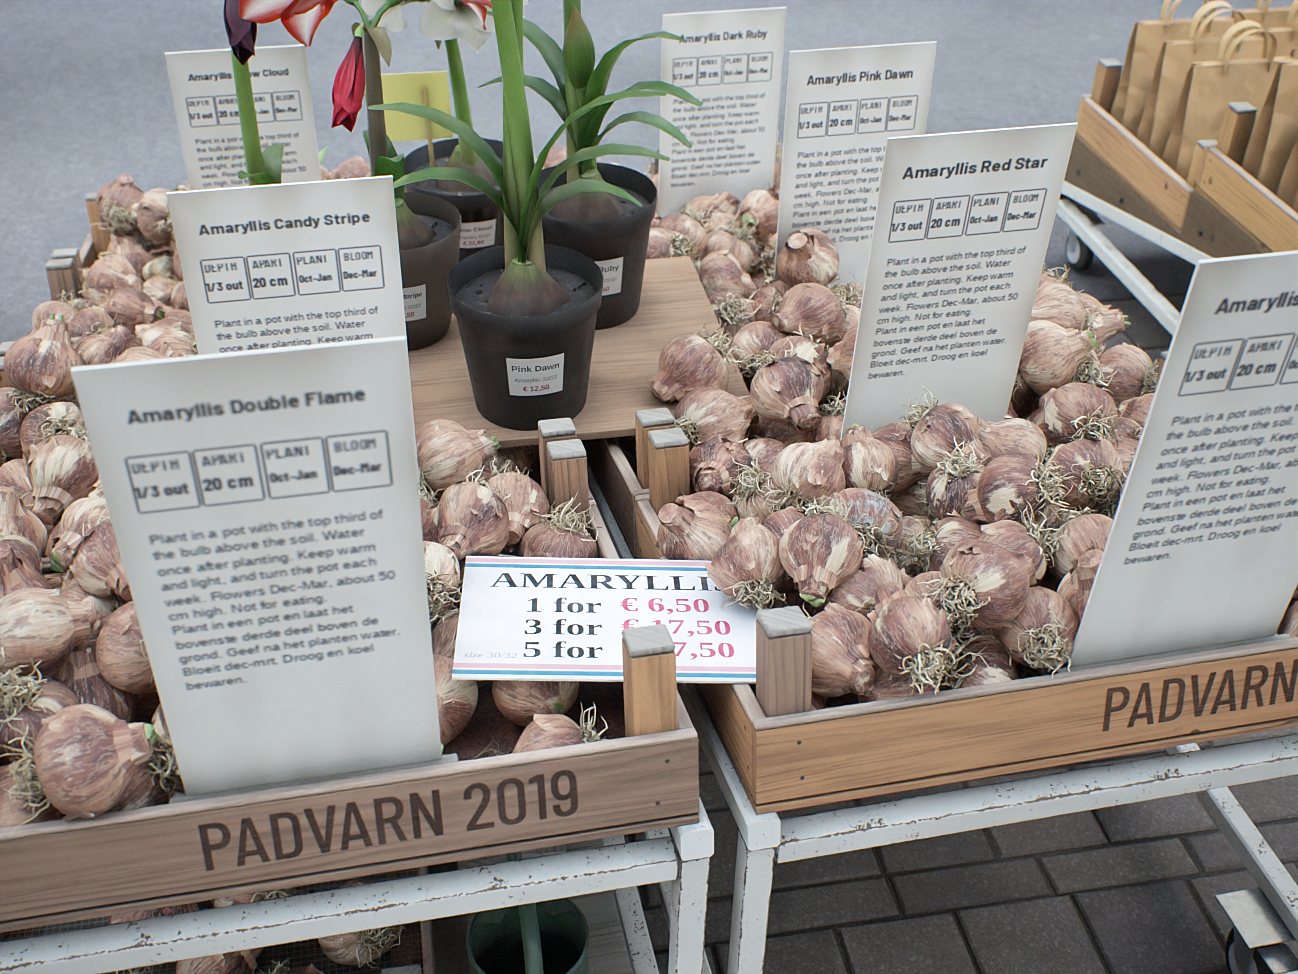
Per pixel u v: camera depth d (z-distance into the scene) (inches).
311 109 94.48
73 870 47.60
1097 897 78.75
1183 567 51.86
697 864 52.75
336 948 65.40
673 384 73.62
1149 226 118.65
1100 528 56.67
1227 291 43.86
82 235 138.59
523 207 67.82
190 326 88.23
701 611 57.30
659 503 66.63
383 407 40.12
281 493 41.31
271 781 49.05
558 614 56.65
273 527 42.04
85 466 66.85
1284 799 84.51
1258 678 54.91
